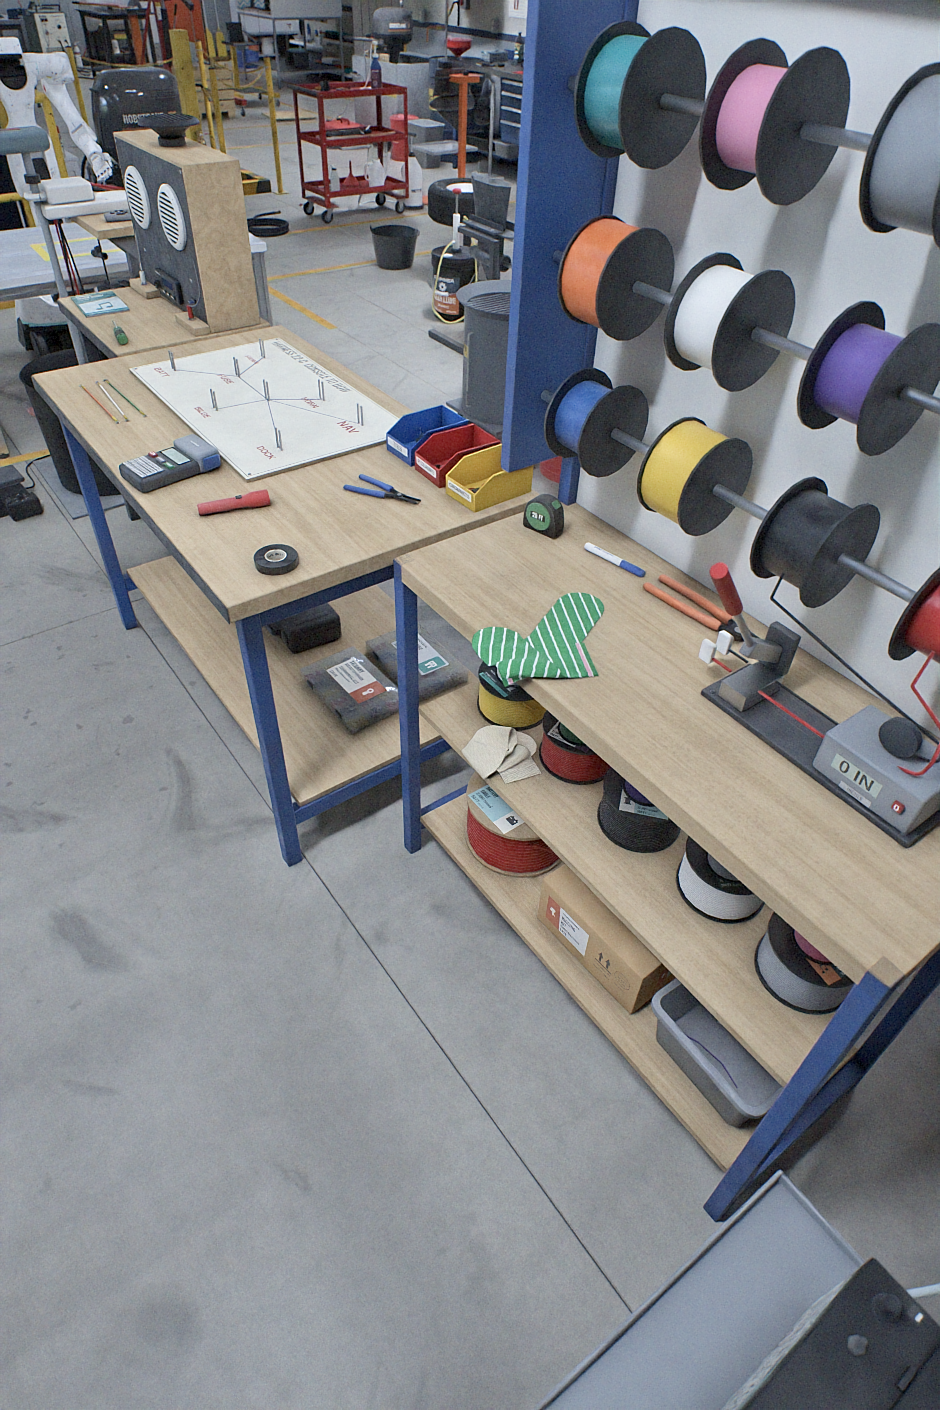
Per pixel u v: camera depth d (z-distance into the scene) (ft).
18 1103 5.621
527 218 4.374
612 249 4.082
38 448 12.482
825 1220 3.429
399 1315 4.832
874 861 3.682
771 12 3.551
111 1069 5.814
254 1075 5.823
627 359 4.989
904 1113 5.775
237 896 6.888
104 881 6.946
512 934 6.718
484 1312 4.858
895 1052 6.096
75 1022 6.052
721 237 4.171
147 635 9.348
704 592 5.149
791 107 3.168
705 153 3.425
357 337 16.237
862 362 3.308
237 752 8.072
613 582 5.193
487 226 14.651
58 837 7.258
